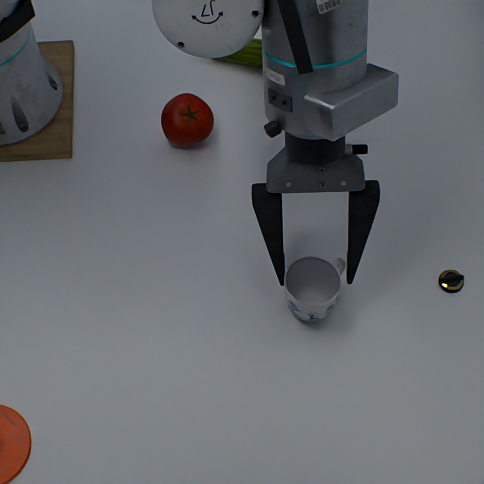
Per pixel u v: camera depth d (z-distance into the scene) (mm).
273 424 1037
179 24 867
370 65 932
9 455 1014
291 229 1161
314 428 1035
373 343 1085
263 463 1016
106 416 1042
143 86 1273
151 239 1154
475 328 1094
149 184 1194
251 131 1235
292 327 1095
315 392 1056
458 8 1342
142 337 1089
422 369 1069
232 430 1034
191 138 1188
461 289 1120
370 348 1082
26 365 1072
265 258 1141
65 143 1204
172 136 1189
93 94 1266
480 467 1013
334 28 858
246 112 1251
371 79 908
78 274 1130
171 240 1154
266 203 1007
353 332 1092
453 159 1213
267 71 911
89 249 1147
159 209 1176
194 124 1182
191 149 1221
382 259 1140
